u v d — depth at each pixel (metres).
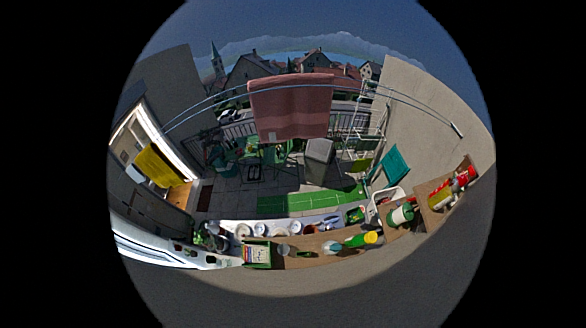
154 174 0.301
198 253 0.657
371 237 0.341
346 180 2.107
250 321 0.074
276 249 0.532
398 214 0.463
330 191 1.994
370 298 0.100
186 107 1.523
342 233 0.567
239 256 0.784
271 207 1.859
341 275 0.264
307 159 1.632
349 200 1.883
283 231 0.906
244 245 0.497
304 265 0.488
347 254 0.505
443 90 0.335
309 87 0.305
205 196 1.933
